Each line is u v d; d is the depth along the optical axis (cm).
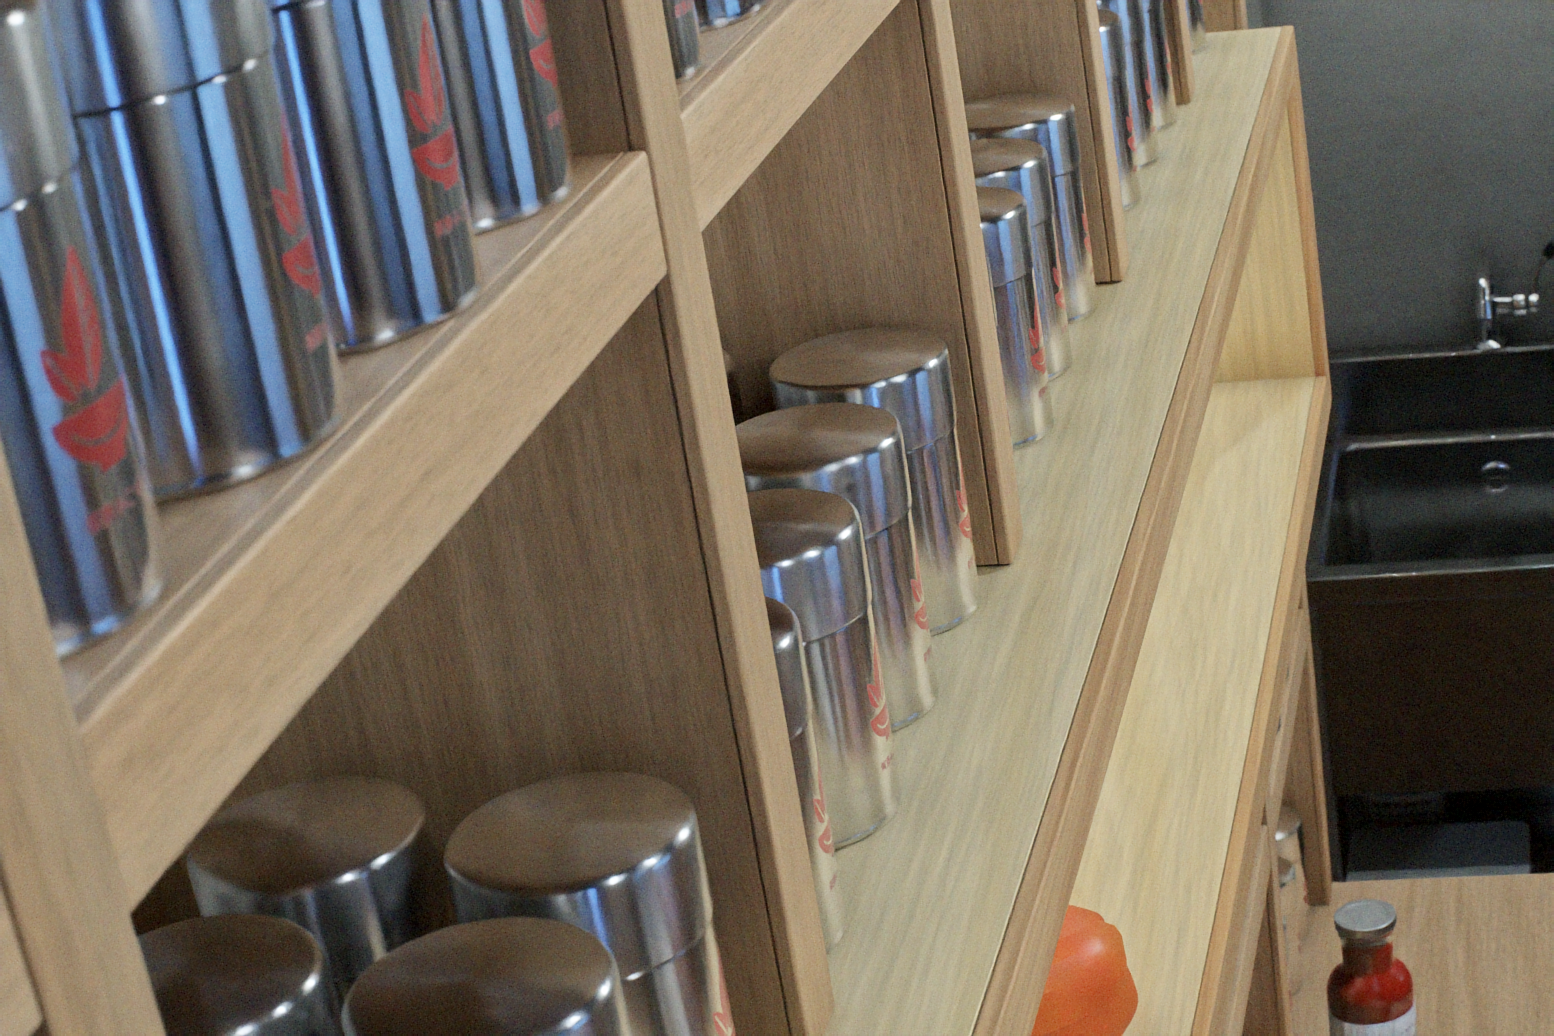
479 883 73.0
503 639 78.8
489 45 65.9
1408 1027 205.4
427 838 77.0
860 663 92.8
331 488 52.9
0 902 40.8
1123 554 112.9
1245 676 156.7
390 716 80.6
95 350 46.3
